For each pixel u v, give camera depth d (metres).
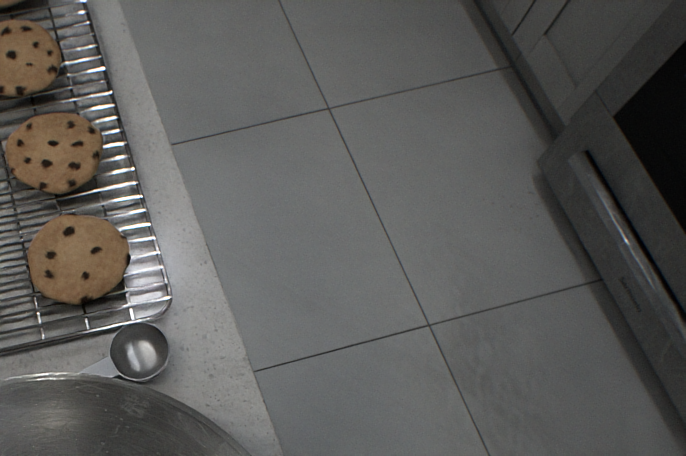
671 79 1.322
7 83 0.550
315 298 1.536
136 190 0.550
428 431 1.438
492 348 1.499
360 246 1.579
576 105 1.508
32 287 0.504
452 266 1.564
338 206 1.613
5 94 0.551
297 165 1.650
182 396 0.494
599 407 1.456
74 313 0.515
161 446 0.405
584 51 1.463
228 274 1.555
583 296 1.541
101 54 0.575
